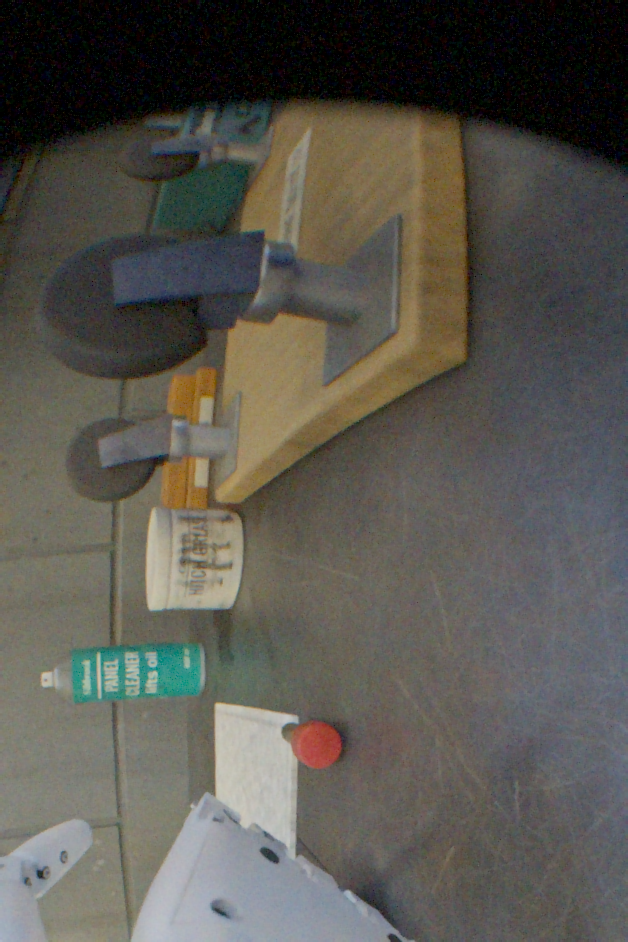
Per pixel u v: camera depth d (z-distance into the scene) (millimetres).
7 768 709
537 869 162
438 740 202
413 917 239
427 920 229
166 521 378
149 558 443
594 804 136
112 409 494
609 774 129
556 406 103
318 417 196
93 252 83
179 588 415
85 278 91
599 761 131
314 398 188
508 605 150
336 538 249
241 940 93
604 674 123
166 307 108
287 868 134
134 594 649
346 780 286
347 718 273
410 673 211
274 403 233
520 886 171
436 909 221
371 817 265
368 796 264
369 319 126
